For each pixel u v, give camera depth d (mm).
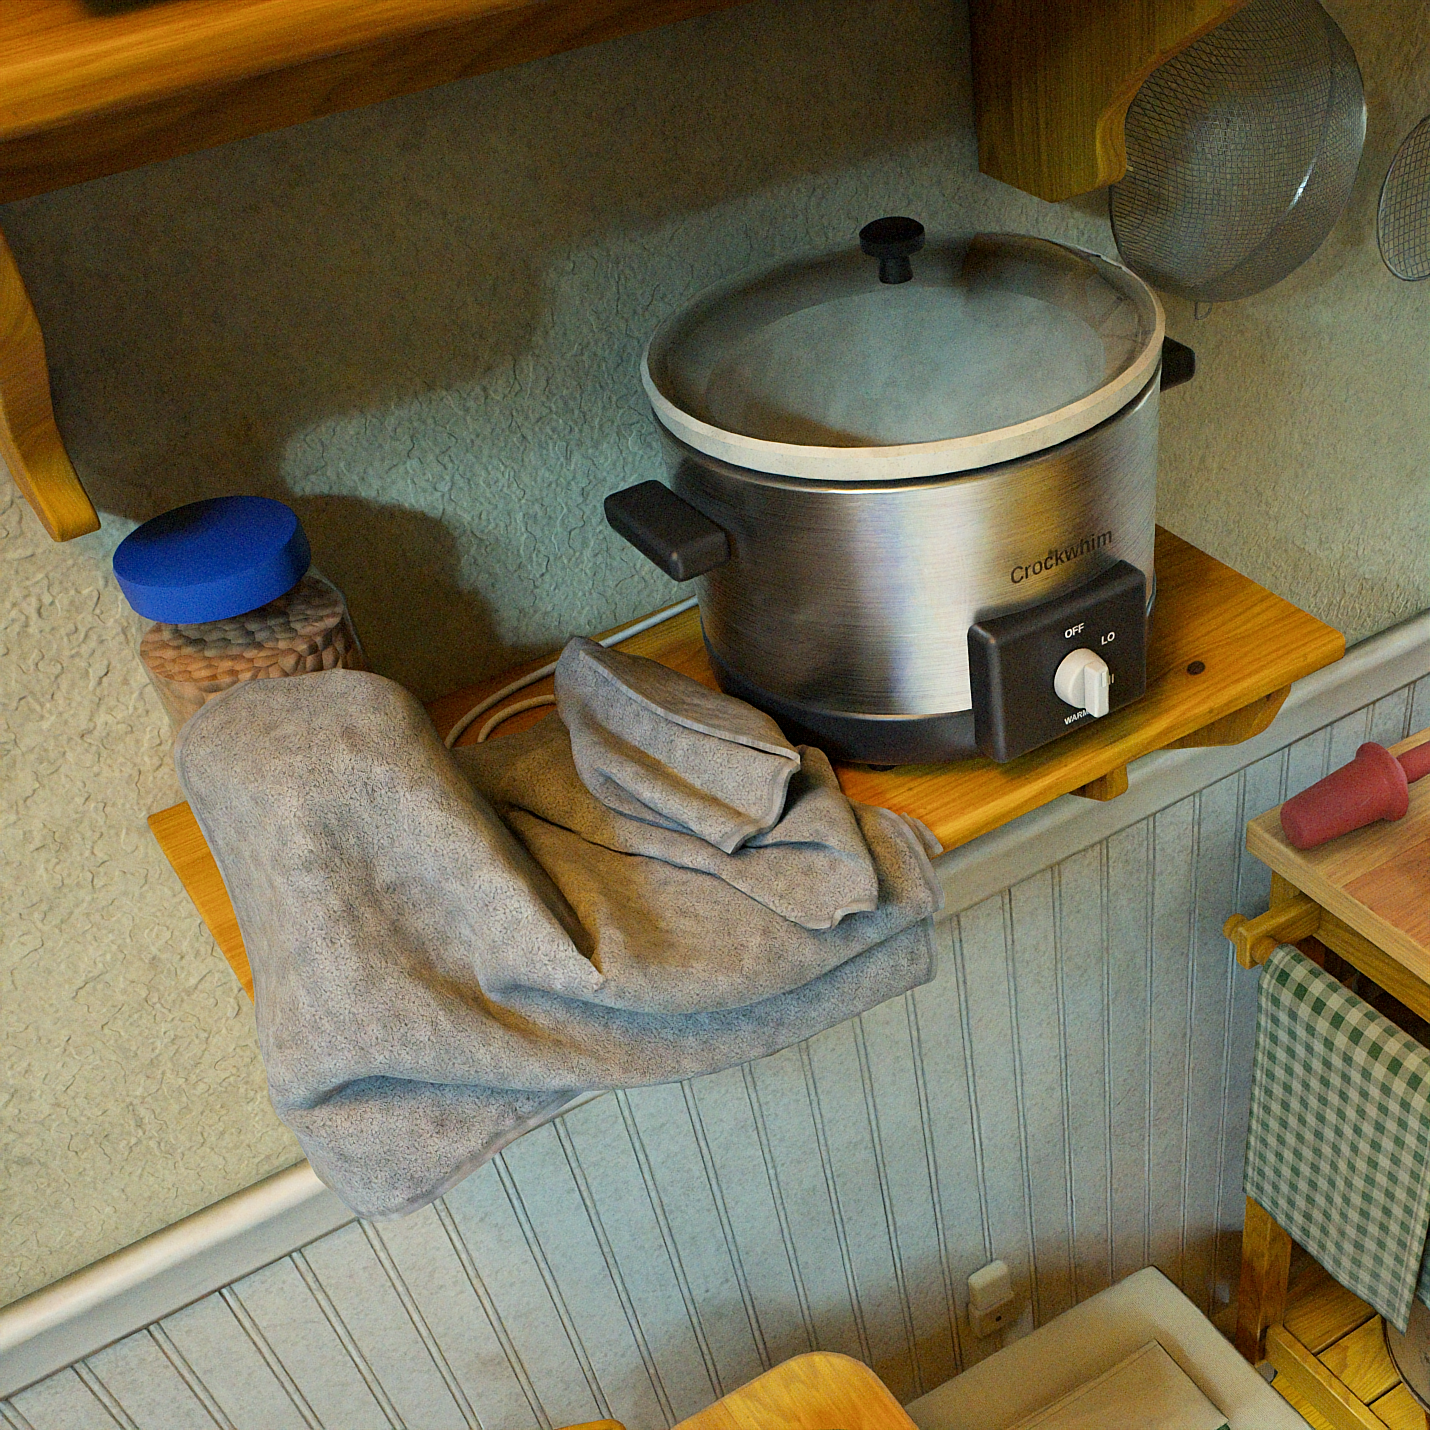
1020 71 904
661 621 1014
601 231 875
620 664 861
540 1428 1418
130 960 962
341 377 843
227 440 830
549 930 729
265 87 736
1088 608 830
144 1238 1078
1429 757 1393
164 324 784
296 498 865
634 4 803
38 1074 970
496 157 824
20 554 806
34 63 471
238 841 729
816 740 880
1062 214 1028
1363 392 1268
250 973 822
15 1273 1039
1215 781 1420
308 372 833
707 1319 1463
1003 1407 1513
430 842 717
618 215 875
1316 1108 1428
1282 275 1049
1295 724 1431
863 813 857
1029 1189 1642
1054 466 777
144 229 757
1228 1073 1726
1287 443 1253
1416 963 1327
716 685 965
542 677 981
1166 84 1016
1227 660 947
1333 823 1373
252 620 805
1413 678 1494
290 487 860
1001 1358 1542
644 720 845
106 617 845
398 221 816
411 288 837
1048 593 823
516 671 990
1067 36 861
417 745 720
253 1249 1115
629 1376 1447
